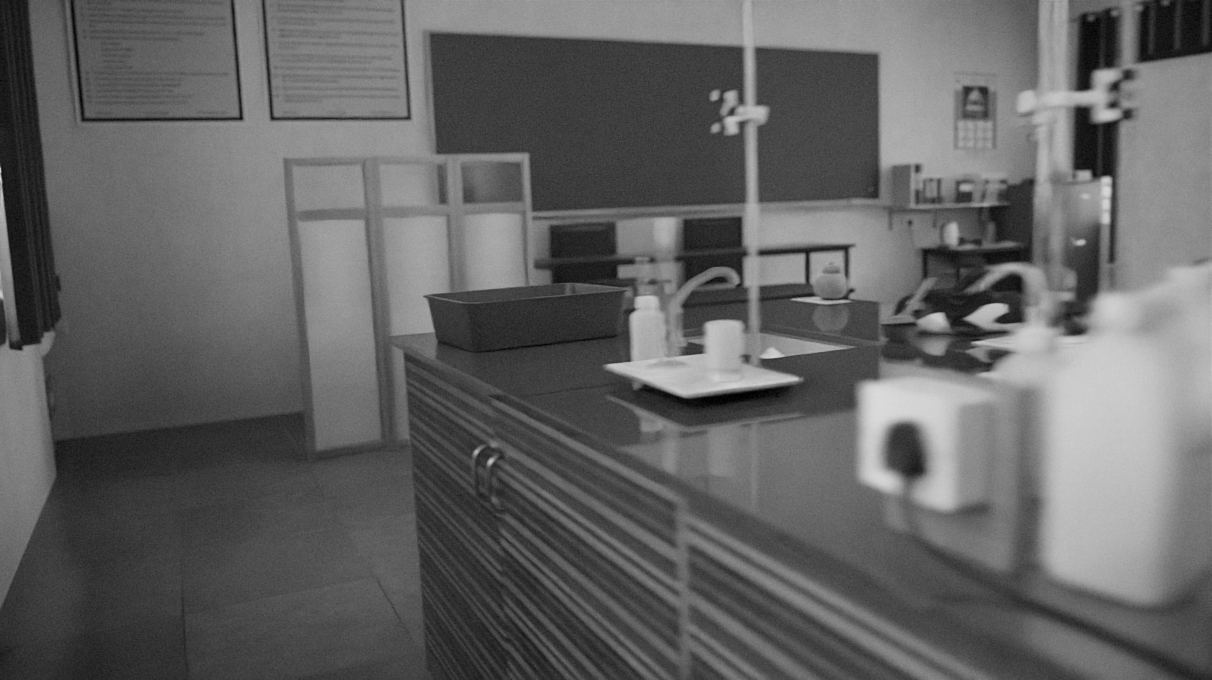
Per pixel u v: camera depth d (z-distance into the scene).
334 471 4.449
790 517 0.894
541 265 5.373
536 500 1.559
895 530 0.847
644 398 1.474
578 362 1.842
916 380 0.801
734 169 7.035
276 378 5.791
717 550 1.036
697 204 6.930
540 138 6.344
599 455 1.305
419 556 2.416
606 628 1.341
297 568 3.224
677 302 2.000
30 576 3.213
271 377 5.777
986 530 0.751
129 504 4.026
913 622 0.759
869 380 1.547
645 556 1.203
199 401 5.610
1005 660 0.635
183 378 5.556
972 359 1.705
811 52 7.219
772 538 0.882
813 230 7.437
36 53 5.036
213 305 5.584
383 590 3.010
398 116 5.922
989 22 8.010
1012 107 8.236
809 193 7.358
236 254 5.609
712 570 1.050
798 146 7.263
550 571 1.531
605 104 6.522
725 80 6.916
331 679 2.434
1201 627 0.630
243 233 5.613
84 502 4.074
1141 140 5.548
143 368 5.455
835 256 7.560
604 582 1.332
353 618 2.805
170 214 5.426
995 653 0.643
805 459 1.092
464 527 1.987
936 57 7.793
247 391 5.724
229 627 2.766
